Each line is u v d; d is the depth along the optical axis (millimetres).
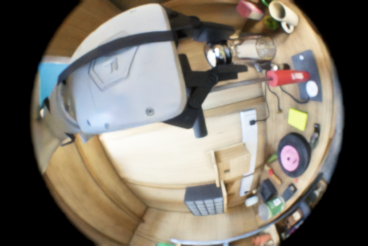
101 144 777
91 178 442
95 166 572
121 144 705
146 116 51
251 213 473
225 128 555
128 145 691
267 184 361
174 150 631
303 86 124
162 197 799
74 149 380
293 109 203
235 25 354
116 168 818
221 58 73
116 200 536
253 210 500
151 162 687
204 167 630
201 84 66
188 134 594
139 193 866
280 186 244
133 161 723
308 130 125
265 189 377
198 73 63
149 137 639
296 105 192
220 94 521
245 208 596
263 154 549
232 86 146
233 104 485
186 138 601
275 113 361
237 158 393
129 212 562
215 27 53
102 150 761
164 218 726
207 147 595
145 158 688
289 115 231
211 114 513
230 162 399
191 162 634
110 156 788
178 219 707
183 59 140
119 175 845
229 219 536
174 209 851
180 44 487
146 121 52
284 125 292
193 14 273
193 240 337
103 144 770
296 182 124
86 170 431
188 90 149
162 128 610
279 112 302
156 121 55
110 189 598
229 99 519
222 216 621
